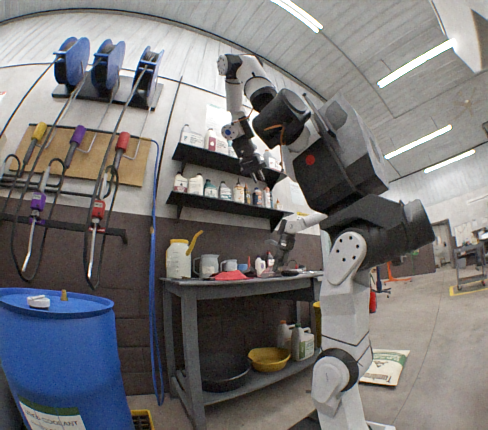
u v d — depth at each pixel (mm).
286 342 1328
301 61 2785
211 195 1448
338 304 430
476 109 2141
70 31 982
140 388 886
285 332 1355
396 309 2458
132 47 1475
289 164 570
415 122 3739
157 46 1658
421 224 296
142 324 1055
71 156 940
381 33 1745
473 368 359
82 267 944
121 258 1104
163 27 1820
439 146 4412
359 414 323
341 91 3383
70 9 847
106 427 246
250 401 931
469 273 2833
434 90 2445
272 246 1795
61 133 963
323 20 1853
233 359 1151
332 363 374
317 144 483
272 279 846
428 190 5838
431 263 5467
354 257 397
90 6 1030
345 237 425
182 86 1717
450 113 2858
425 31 1215
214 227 1530
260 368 1060
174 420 678
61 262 867
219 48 2280
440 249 7265
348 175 434
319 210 511
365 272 497
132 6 1385
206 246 1453
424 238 298
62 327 285
